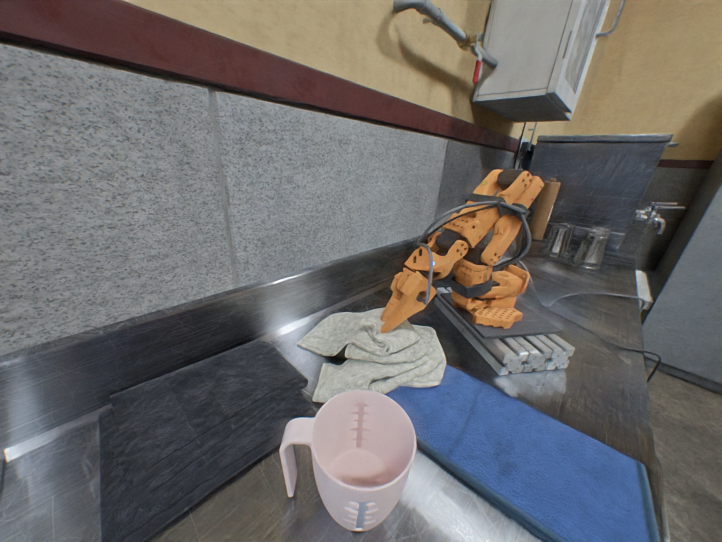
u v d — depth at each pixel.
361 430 0.279
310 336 0.460
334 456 0.271
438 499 0.251
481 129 0.848
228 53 0.311
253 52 0.329
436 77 0.619
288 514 0.234
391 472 0.260
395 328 0.406
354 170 0.514
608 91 1.908
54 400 0.278
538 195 1.274
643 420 0.347
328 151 0.458
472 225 0.371
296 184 0.432
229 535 0.219
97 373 0.297
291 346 0.439
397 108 0.542
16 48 0.214
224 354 0.384
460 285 0.434
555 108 0.778
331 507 0.209
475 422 0.324
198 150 0.322
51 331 0.278
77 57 0.239
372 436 0.278
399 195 0.645
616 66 1.855
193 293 0.368
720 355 1.519
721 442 1.291
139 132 0.280
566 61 0.625
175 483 0.241
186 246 0.344
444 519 0.238
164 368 0.347
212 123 0.327
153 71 0.273
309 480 0.259
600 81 1.923
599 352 0.474
